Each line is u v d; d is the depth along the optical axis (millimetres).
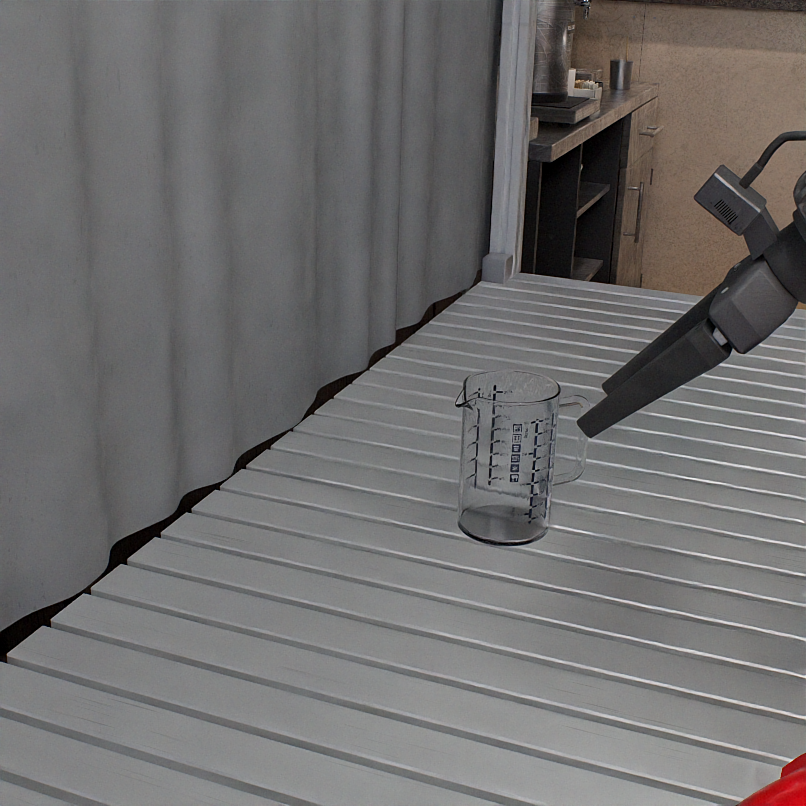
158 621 871
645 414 1289
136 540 1165
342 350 1352
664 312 1639
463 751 741
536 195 2383
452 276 1673
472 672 822
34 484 848
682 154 3569
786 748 751
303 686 802
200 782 706
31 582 869
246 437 1157
